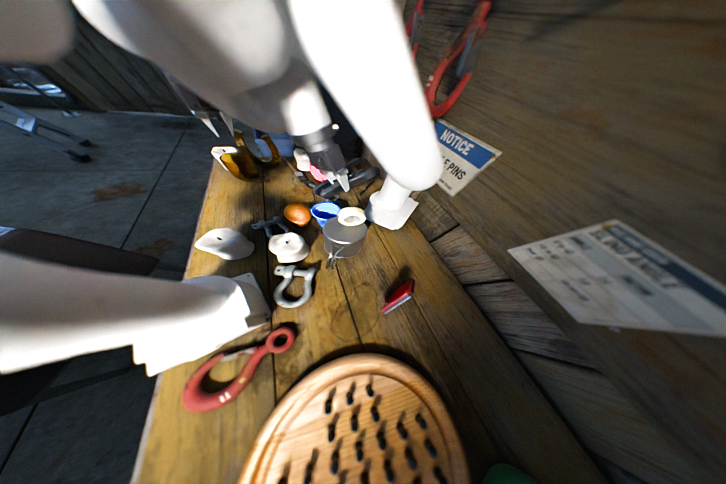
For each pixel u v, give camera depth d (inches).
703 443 6.06
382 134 7.01
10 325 3.08
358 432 8.30
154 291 5.73
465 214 12.87
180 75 5.37
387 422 8.69
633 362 7.09
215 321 8.61
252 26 4.46
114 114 81.79
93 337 4.39
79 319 3.93
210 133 85.88
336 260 15.17
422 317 13.23
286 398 8.71
